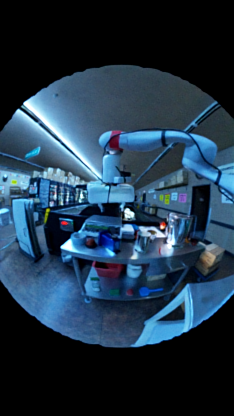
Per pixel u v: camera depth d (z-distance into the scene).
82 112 1.004
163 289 0.567
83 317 0.272
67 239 1.094
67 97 0.445
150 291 0.558
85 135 1.917
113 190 0.337
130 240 0.616
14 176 3.283
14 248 0.656
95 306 0.456
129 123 1.463
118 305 0.510
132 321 0.293
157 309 0.408
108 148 0.265
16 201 0.677
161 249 0.484
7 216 0.604
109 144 0.239
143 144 0.198
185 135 0.117
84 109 0.926
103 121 1.403
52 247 1.109
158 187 5.737
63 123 1.190
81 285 0.466
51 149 2.288
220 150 1.048
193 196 2.805
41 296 0.280
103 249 0.462
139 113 1.095
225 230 1.135
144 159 3.483
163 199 5.530
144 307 0.469
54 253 1.127
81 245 0.462
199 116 0.546
